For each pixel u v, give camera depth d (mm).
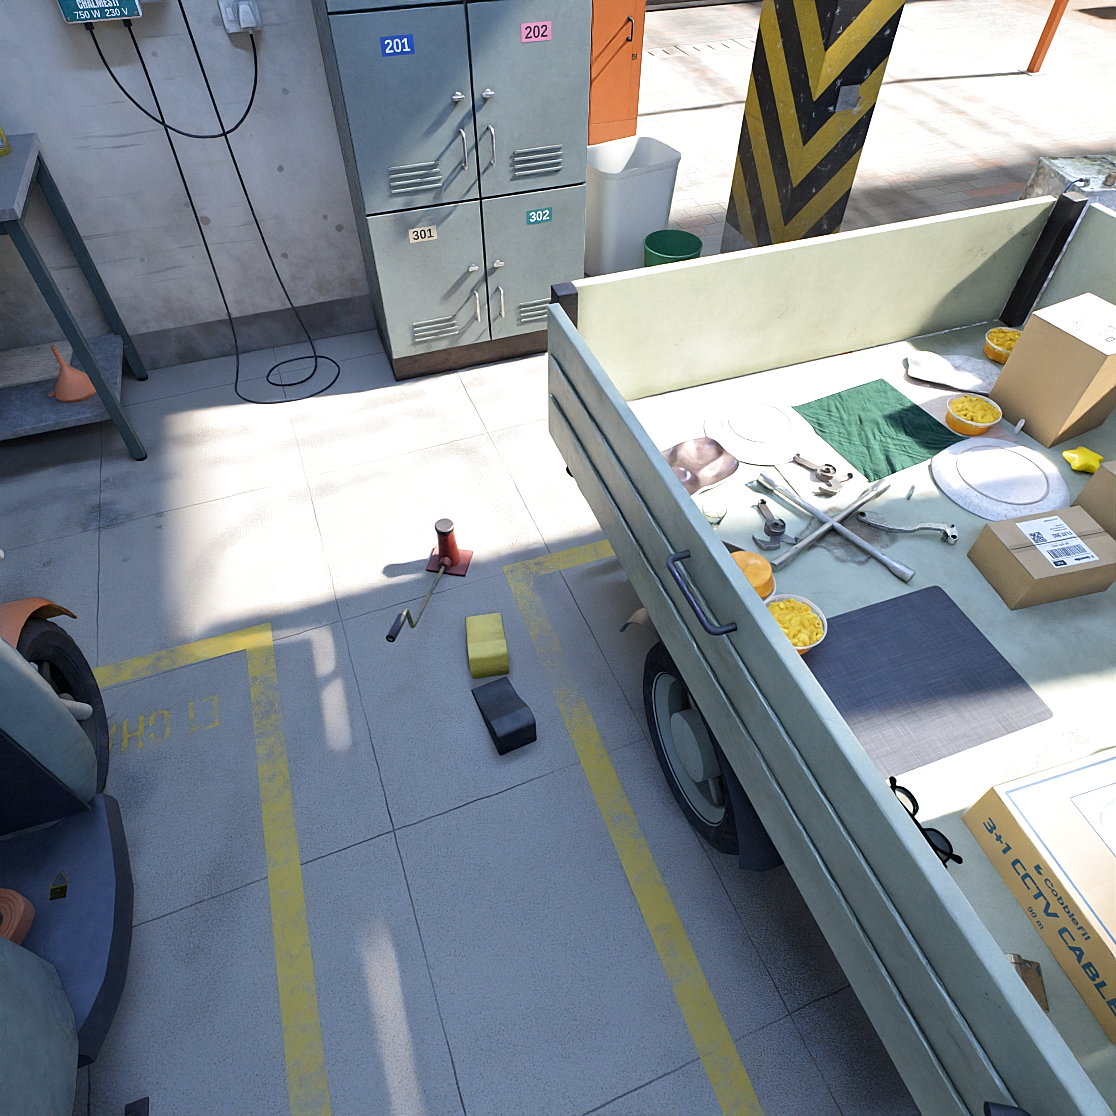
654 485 1151
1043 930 981
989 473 1569
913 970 796
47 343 2625
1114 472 1419
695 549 1063
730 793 1288
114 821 1415
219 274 2714
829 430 1685
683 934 1545
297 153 2520
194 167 2449
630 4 3860
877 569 1416
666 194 3089
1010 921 1002
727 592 998
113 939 1276
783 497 1547
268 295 2828
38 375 2498
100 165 2359
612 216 3035
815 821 924
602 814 1714
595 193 3014
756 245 3217
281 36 2280
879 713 1210
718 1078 1382
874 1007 900
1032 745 1174
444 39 2054
